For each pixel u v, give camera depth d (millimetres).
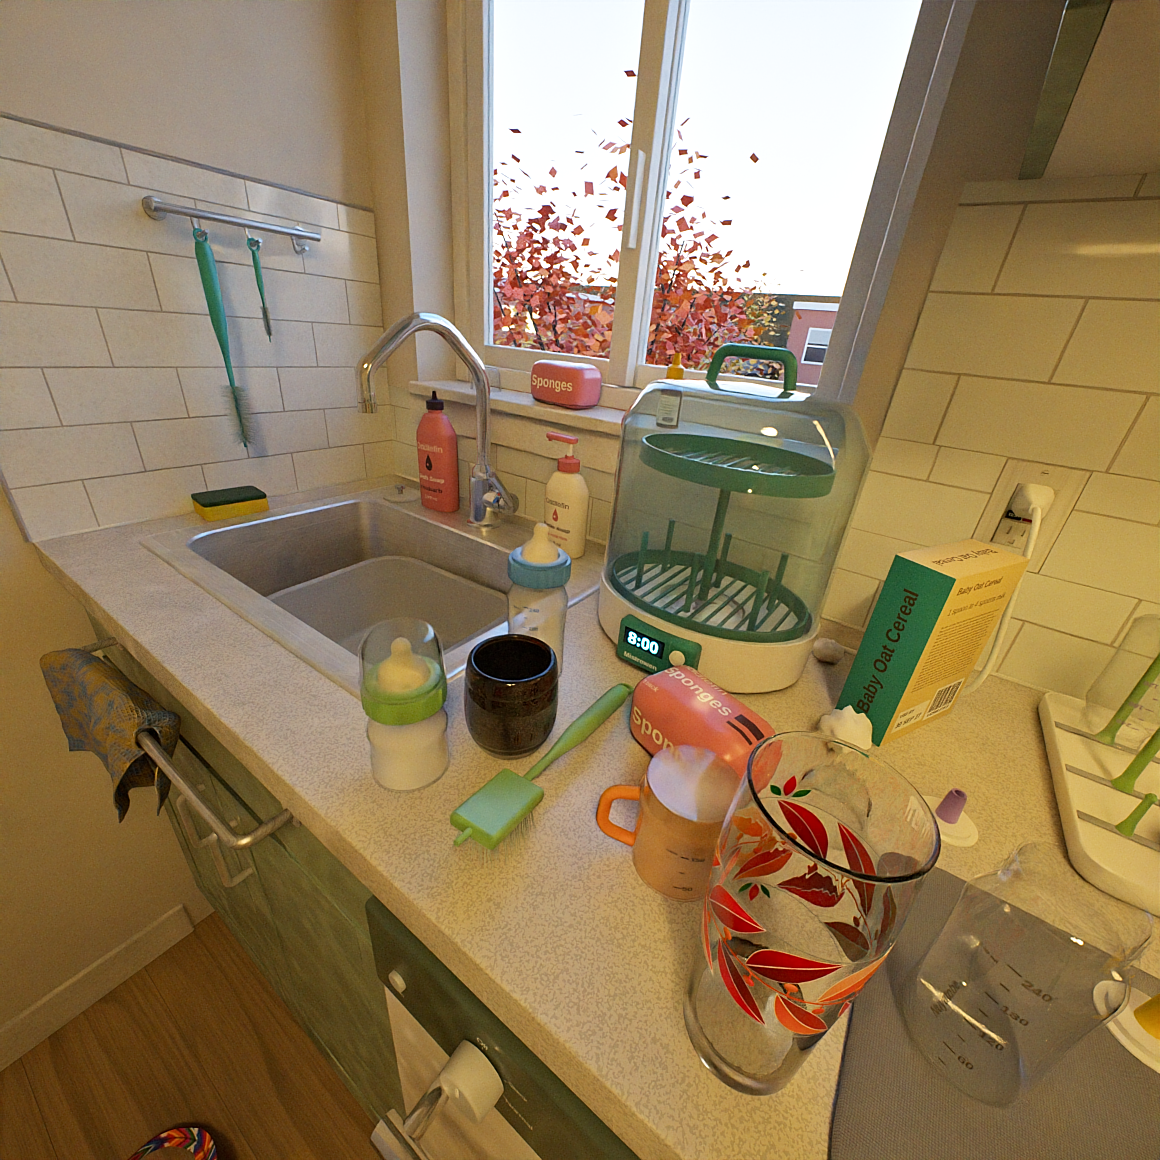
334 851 379
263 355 868
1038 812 428
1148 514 496
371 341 1015
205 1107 867
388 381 1076
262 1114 865
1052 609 562
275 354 882
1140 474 490
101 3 614
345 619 875
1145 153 394
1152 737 428
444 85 880
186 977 1028
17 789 787
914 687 458
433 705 367
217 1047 937
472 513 887
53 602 752
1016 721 537
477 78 858
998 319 511
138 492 788
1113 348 474
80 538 732
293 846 534
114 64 637
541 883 337
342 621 870
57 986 925
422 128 873
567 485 761
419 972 358
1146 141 374
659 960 302
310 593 813
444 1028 367
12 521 691
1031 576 563
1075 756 488
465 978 311
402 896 327
